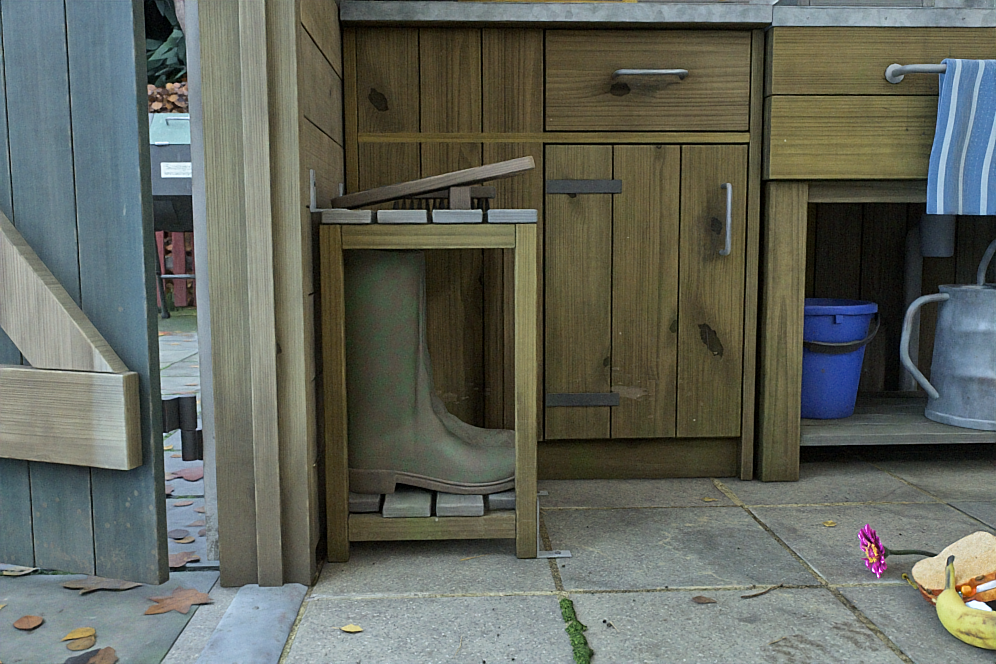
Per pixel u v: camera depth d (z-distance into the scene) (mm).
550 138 1609
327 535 1273
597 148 1615
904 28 1586
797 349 1660
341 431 1257
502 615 1102
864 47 1587
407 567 1261
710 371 1668
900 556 1295
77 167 1118
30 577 1228
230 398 1163
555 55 1594
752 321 1661
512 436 1491
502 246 1242
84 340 1109
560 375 1656
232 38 1115
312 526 1211
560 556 1294
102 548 1168
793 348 1660
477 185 1613
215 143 1128
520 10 1551
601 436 1672
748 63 1610
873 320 2215
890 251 2198
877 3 1581
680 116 1615
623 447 1707
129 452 1106
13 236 1145
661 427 1675
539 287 1637
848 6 1576
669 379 1666
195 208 1153
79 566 1185
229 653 992
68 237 1134
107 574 1170
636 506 1540
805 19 1574
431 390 1478
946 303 1788
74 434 1128
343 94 1618
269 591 1165
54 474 1183
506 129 1604
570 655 996
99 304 1129
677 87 1609
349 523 1275
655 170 1624
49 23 1109
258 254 1133
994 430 1716
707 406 1675
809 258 2192
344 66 1580
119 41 1078
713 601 1135
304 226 1169
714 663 976
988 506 1529
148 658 988
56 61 1112
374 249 1286
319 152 1309
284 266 1148
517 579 1215
